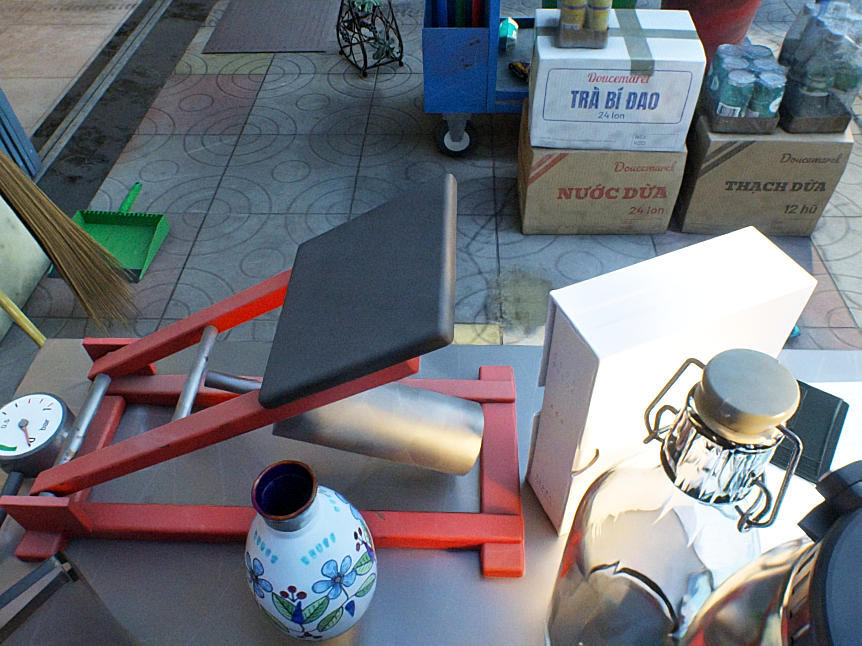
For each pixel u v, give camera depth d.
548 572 0.382
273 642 0.360
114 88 2.315
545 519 0.404
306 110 2.180
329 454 0.439
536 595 0.374
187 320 0.407
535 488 0.409
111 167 1.984
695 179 1.591
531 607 0.369
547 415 0.353
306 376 0.285
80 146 2.067
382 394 0.379
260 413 0.308
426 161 1.963
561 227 1.699
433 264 0.285
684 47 1.402
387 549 0.394
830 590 0.128
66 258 1.355
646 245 1.684
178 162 1.994
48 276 1.663
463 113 1.843
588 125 1.489
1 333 1.517
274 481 0.293
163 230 1.743
